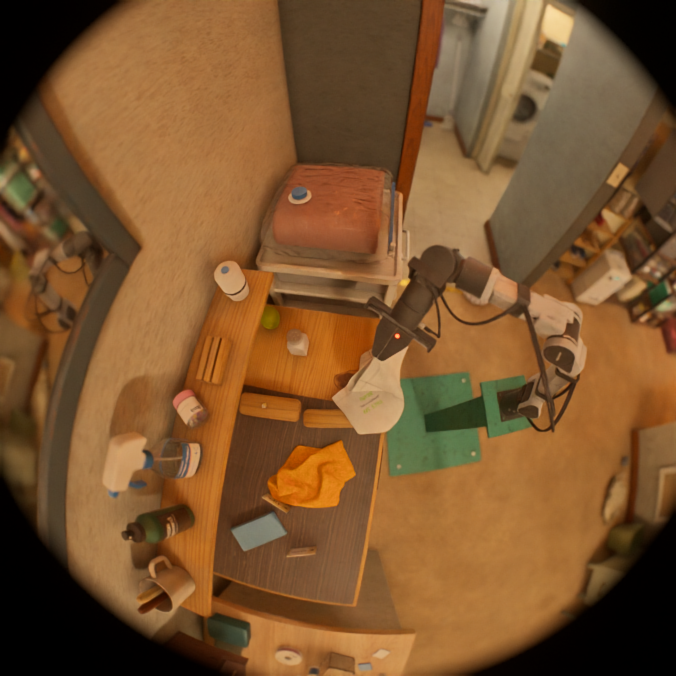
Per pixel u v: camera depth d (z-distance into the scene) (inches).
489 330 61.90
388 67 22.76
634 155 19.65
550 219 43.23
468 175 92.42
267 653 11.30
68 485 6.09
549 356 13.67
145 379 13.46
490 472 46.26
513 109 64.50
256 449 23.63
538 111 73.89
